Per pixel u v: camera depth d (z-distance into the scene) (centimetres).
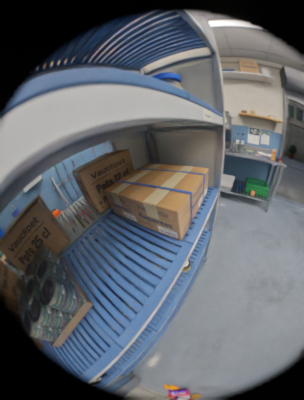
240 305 70.9
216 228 150.2
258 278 86.9
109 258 31.8
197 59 20.8
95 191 45.8
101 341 10.7
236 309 68.9
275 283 75.5
